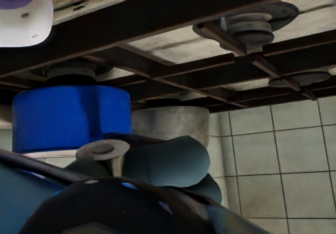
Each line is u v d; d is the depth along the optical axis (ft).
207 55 1.861
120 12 1.218
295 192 4.306
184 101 2.998
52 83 1.857
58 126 1.581
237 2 1.012
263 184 4.501
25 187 0.171
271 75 1.805
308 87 2.529
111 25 1.231
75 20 1.318
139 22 1.173
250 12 1.358
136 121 2.385
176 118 2.322
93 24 1.272
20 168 0.203
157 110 2.329
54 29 1.368
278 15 1.400
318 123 4.273
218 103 2.396
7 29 0.802
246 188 4.599
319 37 1.300
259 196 4.507
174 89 2.068
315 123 4.290
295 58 1.756
